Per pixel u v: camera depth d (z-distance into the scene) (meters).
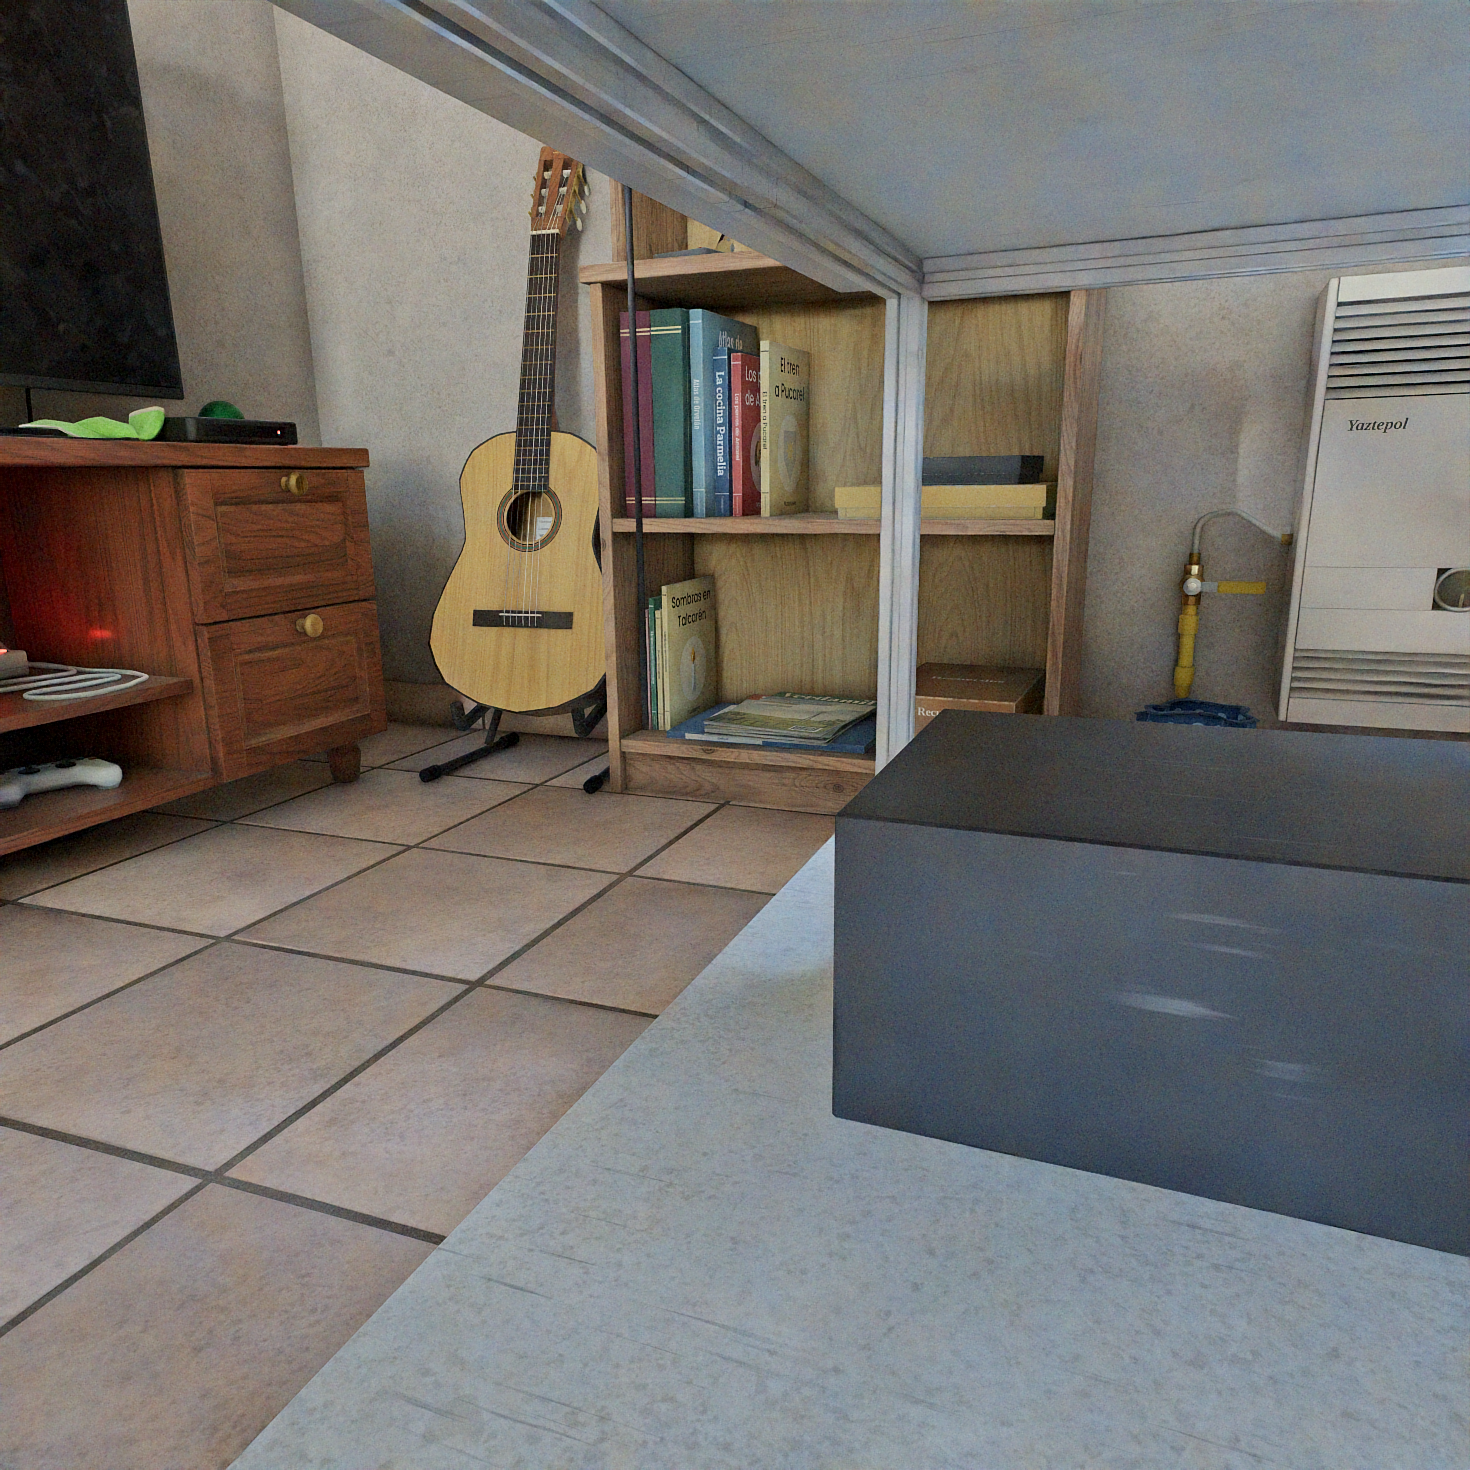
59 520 1.577
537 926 1.280
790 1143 0.474
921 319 1.014
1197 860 0.408
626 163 0.591
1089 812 0.455
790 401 1.763
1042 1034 0.446
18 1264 0.750
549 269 1.875
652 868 1.462
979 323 1.742
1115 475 1.736
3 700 1.410
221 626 1.552
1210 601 1.727
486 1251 0.412
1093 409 1.633
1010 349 1.733
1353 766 0.520
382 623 2.326
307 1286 0.721
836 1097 0.488
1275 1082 0.416
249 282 2.083
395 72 2.035
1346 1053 0.404
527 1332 0.373
